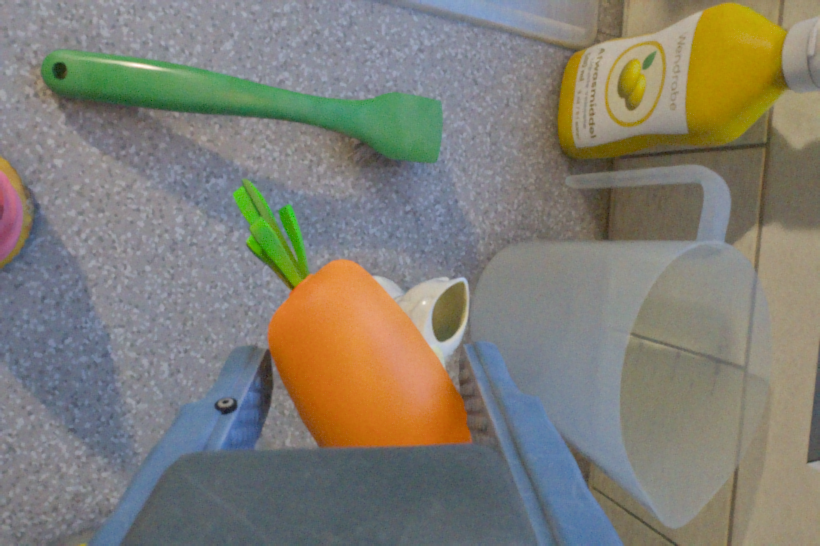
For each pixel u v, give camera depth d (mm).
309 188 404
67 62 316
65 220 338
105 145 344
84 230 343
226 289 385
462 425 147
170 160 361
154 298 365
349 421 136
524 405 124
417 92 435
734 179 417
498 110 470
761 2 399
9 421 335
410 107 387
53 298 339
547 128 495
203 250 376
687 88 370
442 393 145
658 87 393
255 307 395
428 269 454
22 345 334
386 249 436
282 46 386
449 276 463
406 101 386
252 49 378
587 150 473
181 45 358
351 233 422
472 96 457
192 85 327
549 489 96
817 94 369
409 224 443
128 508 90
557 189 506
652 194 490
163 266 365
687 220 456
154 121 355
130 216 354
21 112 323
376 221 430
